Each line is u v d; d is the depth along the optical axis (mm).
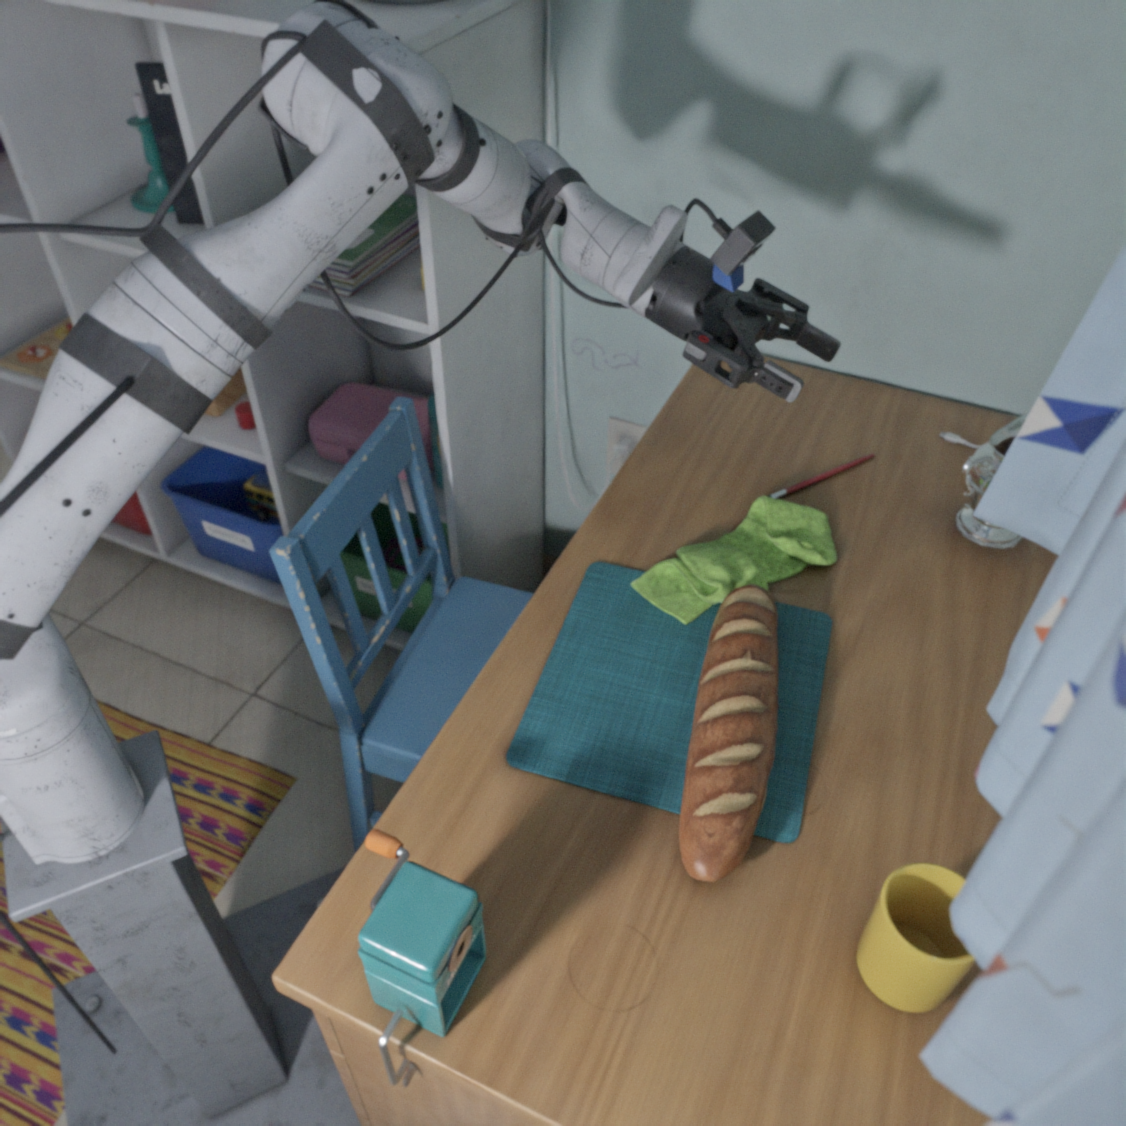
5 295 1745
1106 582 337
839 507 1123
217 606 1854
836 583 1031
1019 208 1117
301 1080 1228
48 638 703
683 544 1074
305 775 1578
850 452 1201
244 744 1621
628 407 1545
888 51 1074
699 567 1000
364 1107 928
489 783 844
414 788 840
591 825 815
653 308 871
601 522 1099
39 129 1348
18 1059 1255
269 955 1345
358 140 592
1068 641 360
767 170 1213
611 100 1242
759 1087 667
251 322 614
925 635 977
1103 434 497
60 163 1394
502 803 830
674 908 762
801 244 1255
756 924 753
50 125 1361
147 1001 965
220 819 1515
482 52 1094
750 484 1152
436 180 759
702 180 1257
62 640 713
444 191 780
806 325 875
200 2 1051
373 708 1262
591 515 1108
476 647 1305
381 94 588
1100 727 288
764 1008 706
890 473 1171
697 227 1301
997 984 295
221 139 1218
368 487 1140
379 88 588
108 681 1717
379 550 1198
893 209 1178
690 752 830
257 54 1231
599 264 881
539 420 1604
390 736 1197
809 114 1150
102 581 1900
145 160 1529
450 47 1033
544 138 1315
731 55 1146
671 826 815
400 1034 691
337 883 775
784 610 997
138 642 1785
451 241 1159
